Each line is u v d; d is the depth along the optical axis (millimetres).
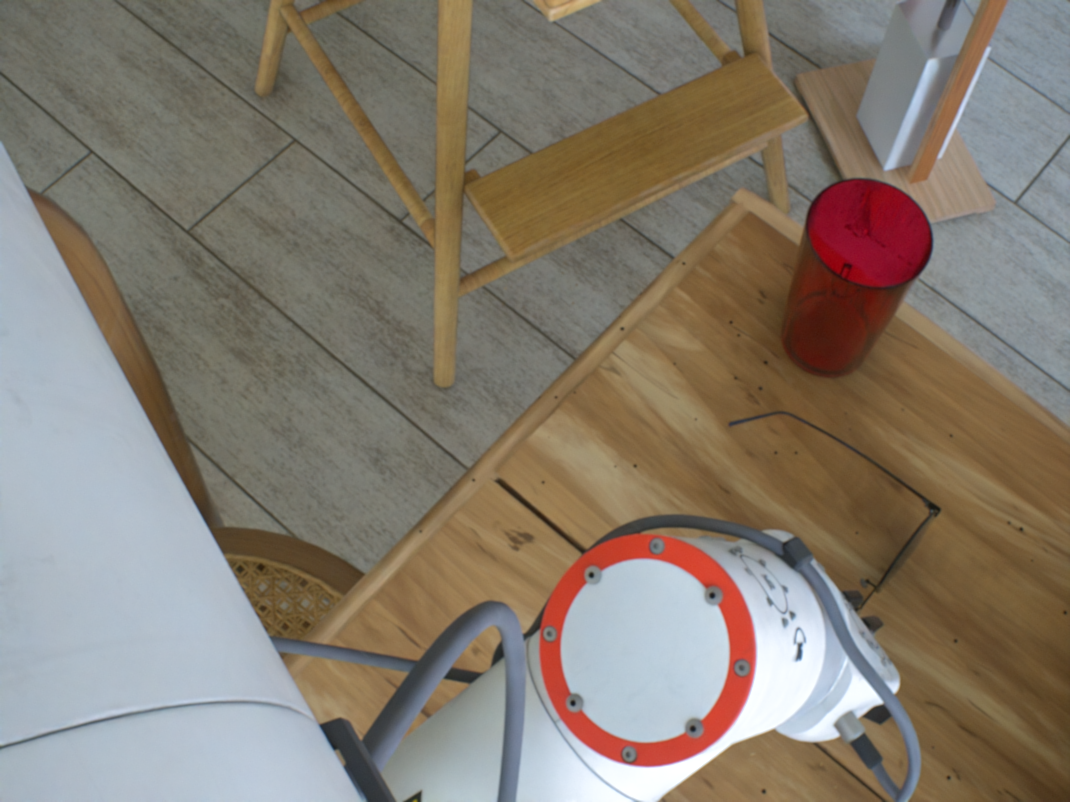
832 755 759
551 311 1762
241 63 1925
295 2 1978
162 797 115
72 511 132
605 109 1907
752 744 761
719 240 908
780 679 478
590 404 851
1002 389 866
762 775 753
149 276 1767
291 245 1794
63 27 1949
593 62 1943
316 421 1684
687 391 857
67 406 143
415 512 1637
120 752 115
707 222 1829
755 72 1555
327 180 1840
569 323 1755
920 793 751
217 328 1737
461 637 260
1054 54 1987
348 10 1973
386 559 806
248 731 131
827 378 863
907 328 881
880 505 826
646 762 455
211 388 1699
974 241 1832
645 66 1943
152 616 130
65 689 116
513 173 1481
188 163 1847
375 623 786
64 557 126
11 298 149
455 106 1386
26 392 139
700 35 1712
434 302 1609
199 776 120
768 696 471
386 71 1925
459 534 812
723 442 842
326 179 1841
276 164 1850
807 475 834
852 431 848
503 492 824
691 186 1854
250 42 1942
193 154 1853
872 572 807
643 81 1932
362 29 1960
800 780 753
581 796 479
